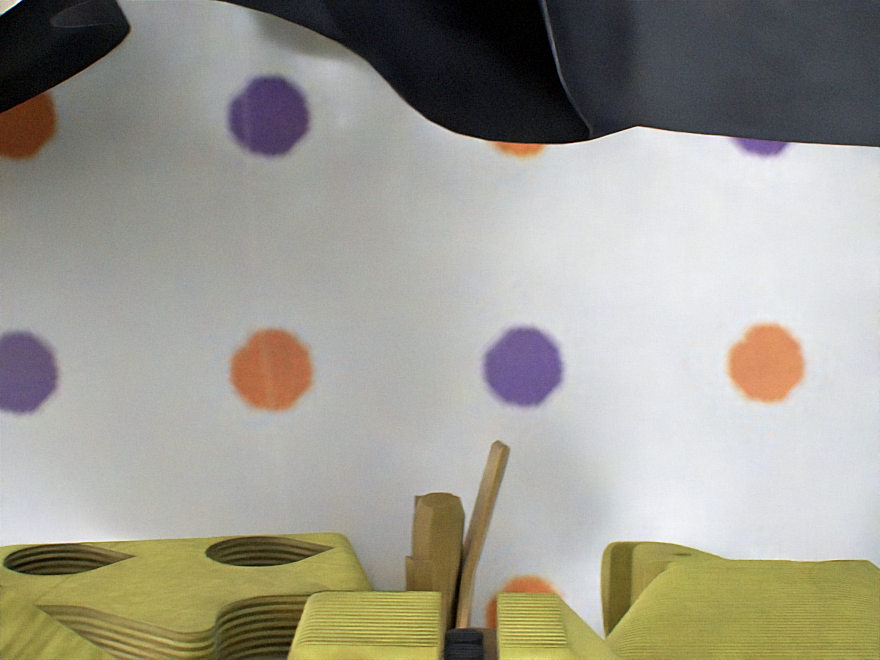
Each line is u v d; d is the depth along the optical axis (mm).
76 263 154
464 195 158
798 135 154
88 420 155
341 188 157
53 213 154
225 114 156
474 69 142
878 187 161
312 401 156
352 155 157
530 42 146
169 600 67
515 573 158
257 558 78
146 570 71
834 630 64
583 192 159
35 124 154
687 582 71
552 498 159
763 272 160
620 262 159
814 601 68
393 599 55
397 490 157
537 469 158
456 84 139
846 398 161
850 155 161
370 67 157
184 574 71
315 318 157
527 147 158
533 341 158
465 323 158
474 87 141
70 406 154
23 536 154
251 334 156
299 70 156
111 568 71
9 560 74
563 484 159
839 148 161
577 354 159
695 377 160
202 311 156
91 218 155
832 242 161
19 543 154
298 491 156
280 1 117
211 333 156
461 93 139
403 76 132
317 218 157
